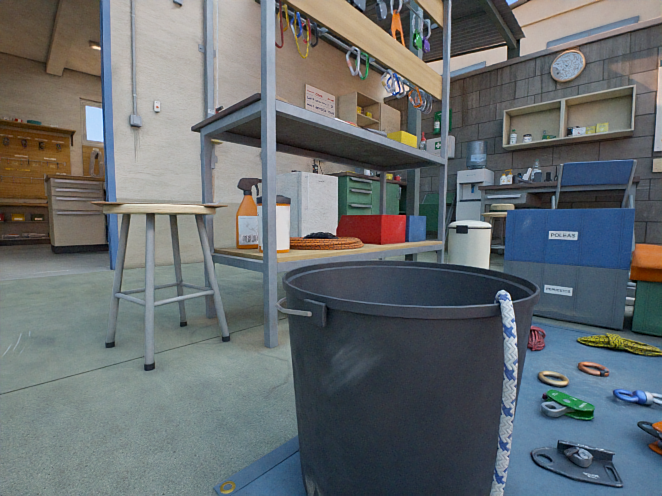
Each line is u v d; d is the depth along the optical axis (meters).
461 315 0.273
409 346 0.284
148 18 2.368
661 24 2.618
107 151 2.254
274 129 0.877
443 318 0.273
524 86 3.420
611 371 0.763
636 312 1.021
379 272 0.594
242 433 0.547
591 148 3.053
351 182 3.331
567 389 0.684
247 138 1.260
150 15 2.376
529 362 0.823
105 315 1.220
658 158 2.716
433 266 0.569
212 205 0.873
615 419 0.570
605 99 2.933
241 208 1.179
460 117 3.938
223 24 2.811
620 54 2.835
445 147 1.684
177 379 0.733
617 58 2.853
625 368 0.775
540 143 3.225
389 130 4.296
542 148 3.349
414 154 1.448
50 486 0.420
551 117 3.256
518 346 0.314
